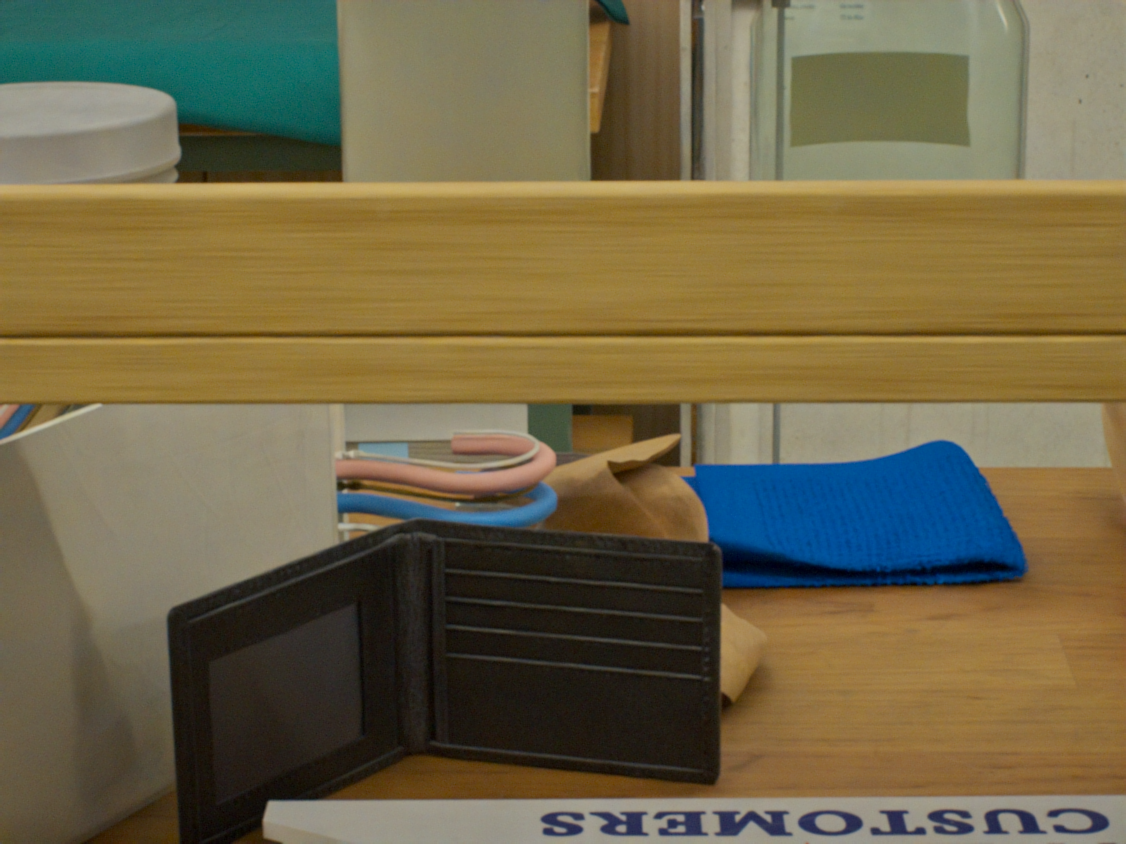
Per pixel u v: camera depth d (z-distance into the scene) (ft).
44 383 2.251
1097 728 3.322
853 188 2.181
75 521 2.955
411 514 3.403
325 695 3.131
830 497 4.080
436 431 9.137
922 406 9.448
